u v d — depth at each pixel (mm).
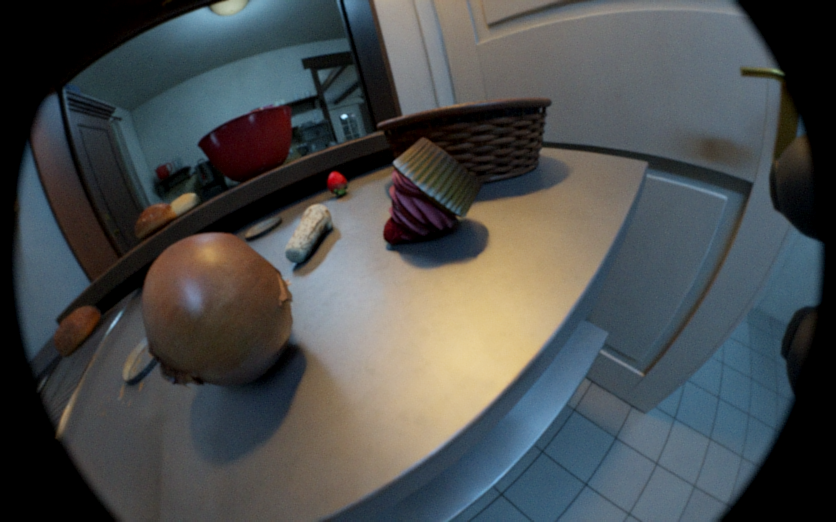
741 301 189
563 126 439
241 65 1818
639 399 497
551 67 376
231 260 69
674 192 290
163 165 1607
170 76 1193
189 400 76
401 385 80
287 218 333
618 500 292
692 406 385
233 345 60
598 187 192
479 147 226
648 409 465
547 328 85
